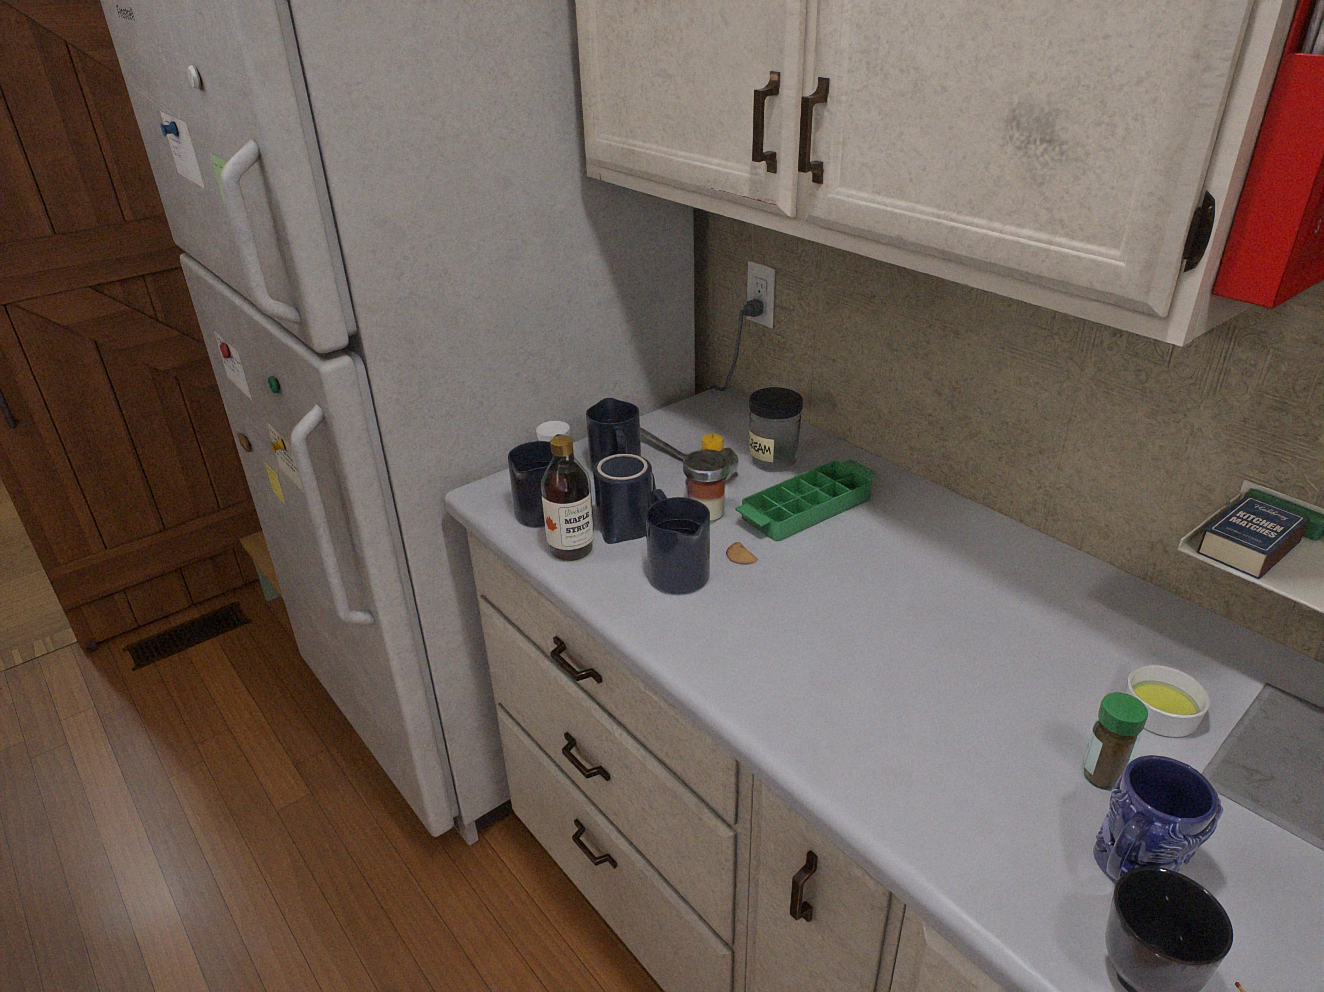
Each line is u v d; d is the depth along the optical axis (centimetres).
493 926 187.1
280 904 192.6
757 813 115.6
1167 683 110.4
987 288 98.7
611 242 160.4
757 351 177.3
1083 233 87.0
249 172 129.7
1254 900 88.0
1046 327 128.4
